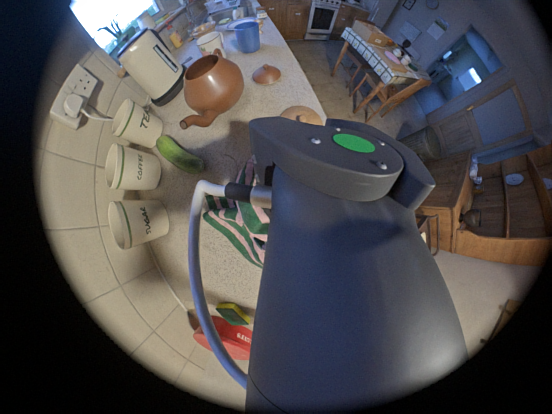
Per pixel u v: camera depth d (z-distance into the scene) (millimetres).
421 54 1296
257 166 67
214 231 168
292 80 293
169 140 172
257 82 268
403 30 1298
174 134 207
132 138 112
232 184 50
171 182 176
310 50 1720
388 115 1526
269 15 1146
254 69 290
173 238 136
